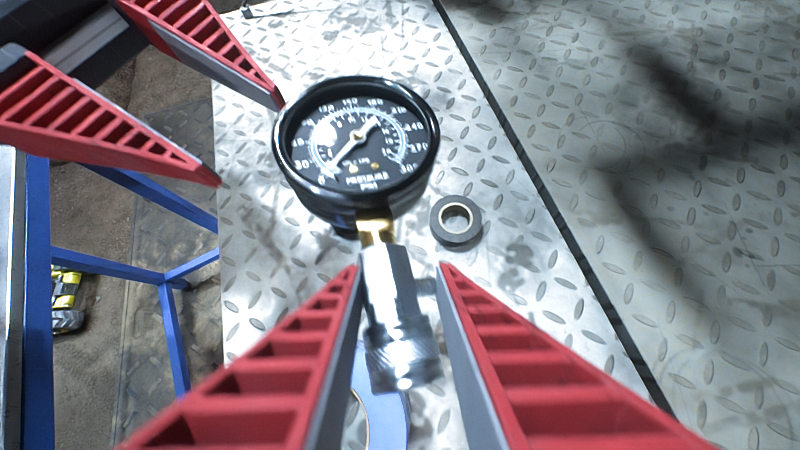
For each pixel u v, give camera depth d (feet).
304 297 1.116
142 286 4.153
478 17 1.639
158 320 3.937
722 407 0.885
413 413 0.943
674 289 1.022
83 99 0.387
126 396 3.615
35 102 0.387
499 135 1.326
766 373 0.909
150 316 3.977
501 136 1.323
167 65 5.965
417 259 1.135
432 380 0.272
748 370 0.915
